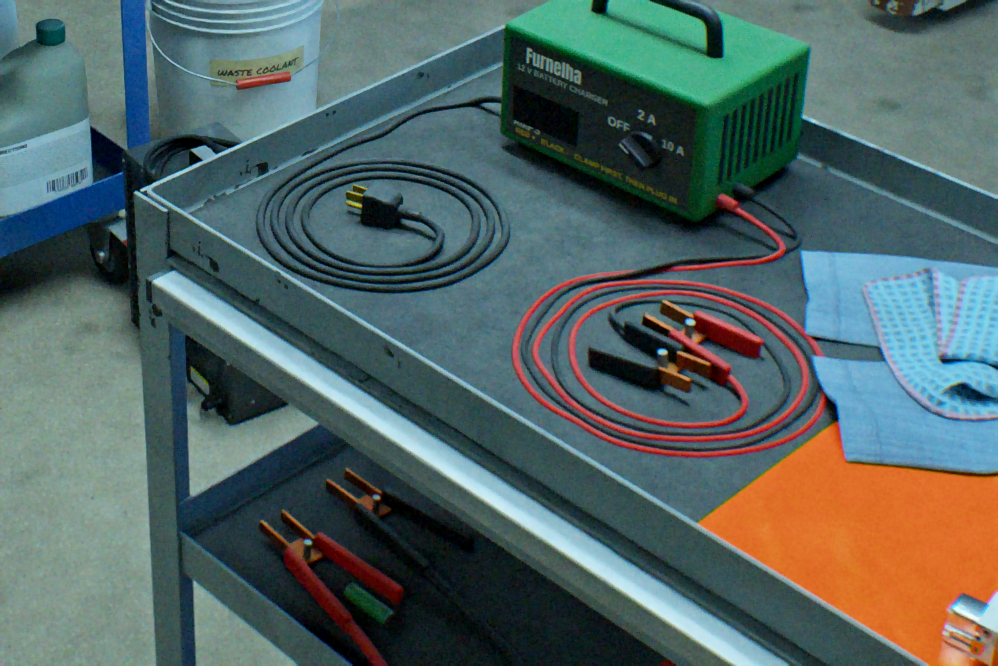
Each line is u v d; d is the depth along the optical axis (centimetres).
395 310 152.2
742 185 162.3
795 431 137.4
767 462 134.8
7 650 236.6
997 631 115.1
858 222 161.9
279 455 185.6
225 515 182.2
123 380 284.3
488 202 166.1
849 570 125.0
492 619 169.3
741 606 122.6
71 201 294.7
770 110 162.6
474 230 161.3
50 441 272.2
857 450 134.7
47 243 317.7
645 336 146.0
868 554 126.3
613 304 152.1
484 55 186.7
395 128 177.8
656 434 137.8
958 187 160.2
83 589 245.7
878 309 149.4
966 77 360.8
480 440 137.7
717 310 151.0
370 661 164.7
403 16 389.2
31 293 304.9
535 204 165.6
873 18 383.4
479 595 172.0
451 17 388.2
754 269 156.1
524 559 136.9
